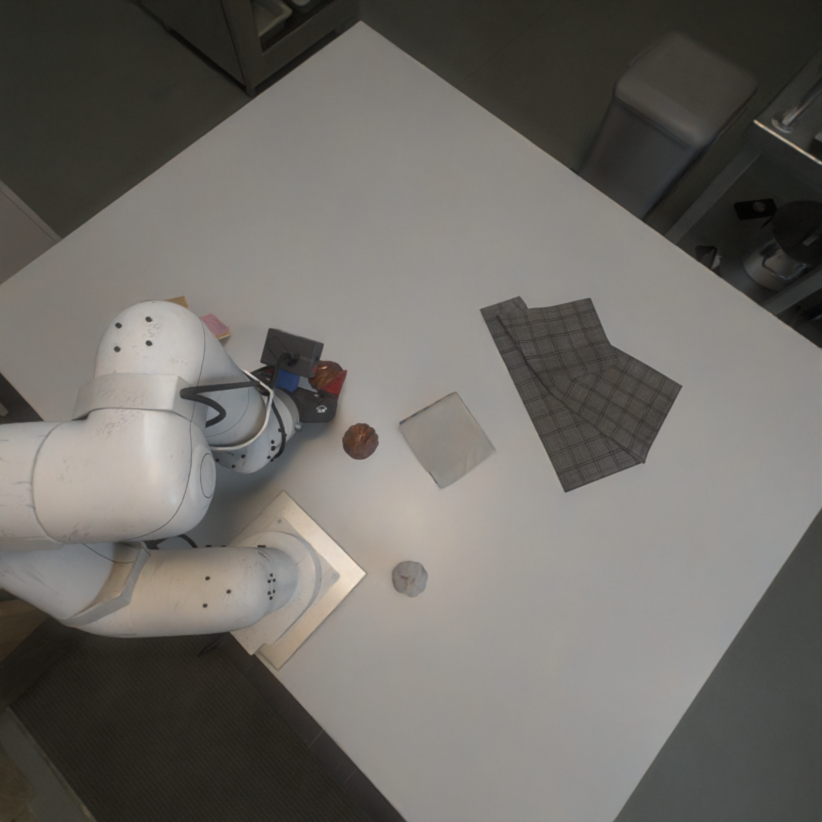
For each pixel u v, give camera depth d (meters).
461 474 0.761
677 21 2.132
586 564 0.730
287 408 0.579
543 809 0.641
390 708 0.670
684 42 1.335
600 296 0.860
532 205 0.912
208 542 0.727
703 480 0.770
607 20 2.125
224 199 0.901
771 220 1.449
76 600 0.388
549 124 1.953
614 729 0.669
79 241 0.869
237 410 0.406
